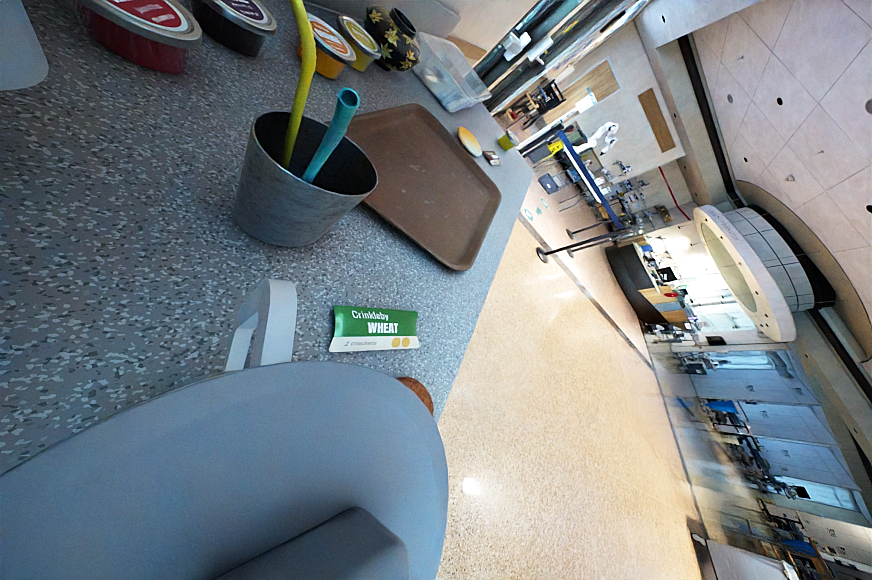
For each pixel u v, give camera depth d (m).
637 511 2.435
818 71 3.015
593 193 4.722
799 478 9.386
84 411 0.131
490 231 0.552
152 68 0.213
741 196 6.892
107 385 0.139
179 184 0.197
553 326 2.772
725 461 7.762
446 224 0.434
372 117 0.379
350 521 0.051
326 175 0.220
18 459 0.115
